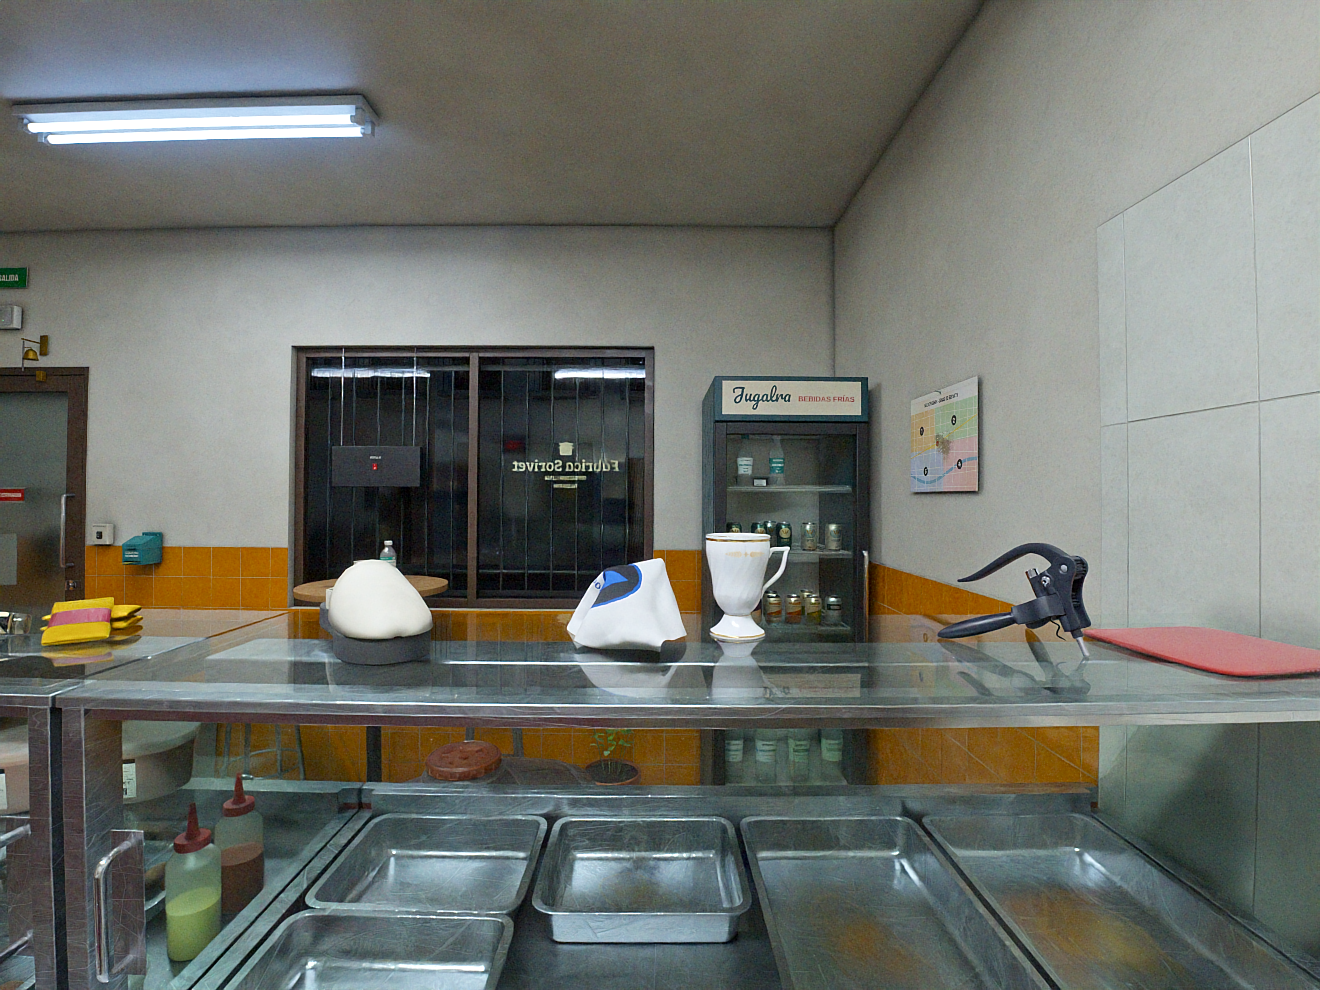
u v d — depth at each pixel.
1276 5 0.808
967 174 1.677
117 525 2.926
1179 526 0.980
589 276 2.951
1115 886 0.981
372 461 2.915
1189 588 0.960
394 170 2.440
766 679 0.687
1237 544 0.877
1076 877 1.008
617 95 1.979
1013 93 1.451
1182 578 0.973
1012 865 1.047
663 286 2.952
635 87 1.939
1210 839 0.908
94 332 2.939
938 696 0.561
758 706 0.538
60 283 2.942
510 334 2.946
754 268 2.954
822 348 2.950
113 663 0.685
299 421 2.978
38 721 0.537
